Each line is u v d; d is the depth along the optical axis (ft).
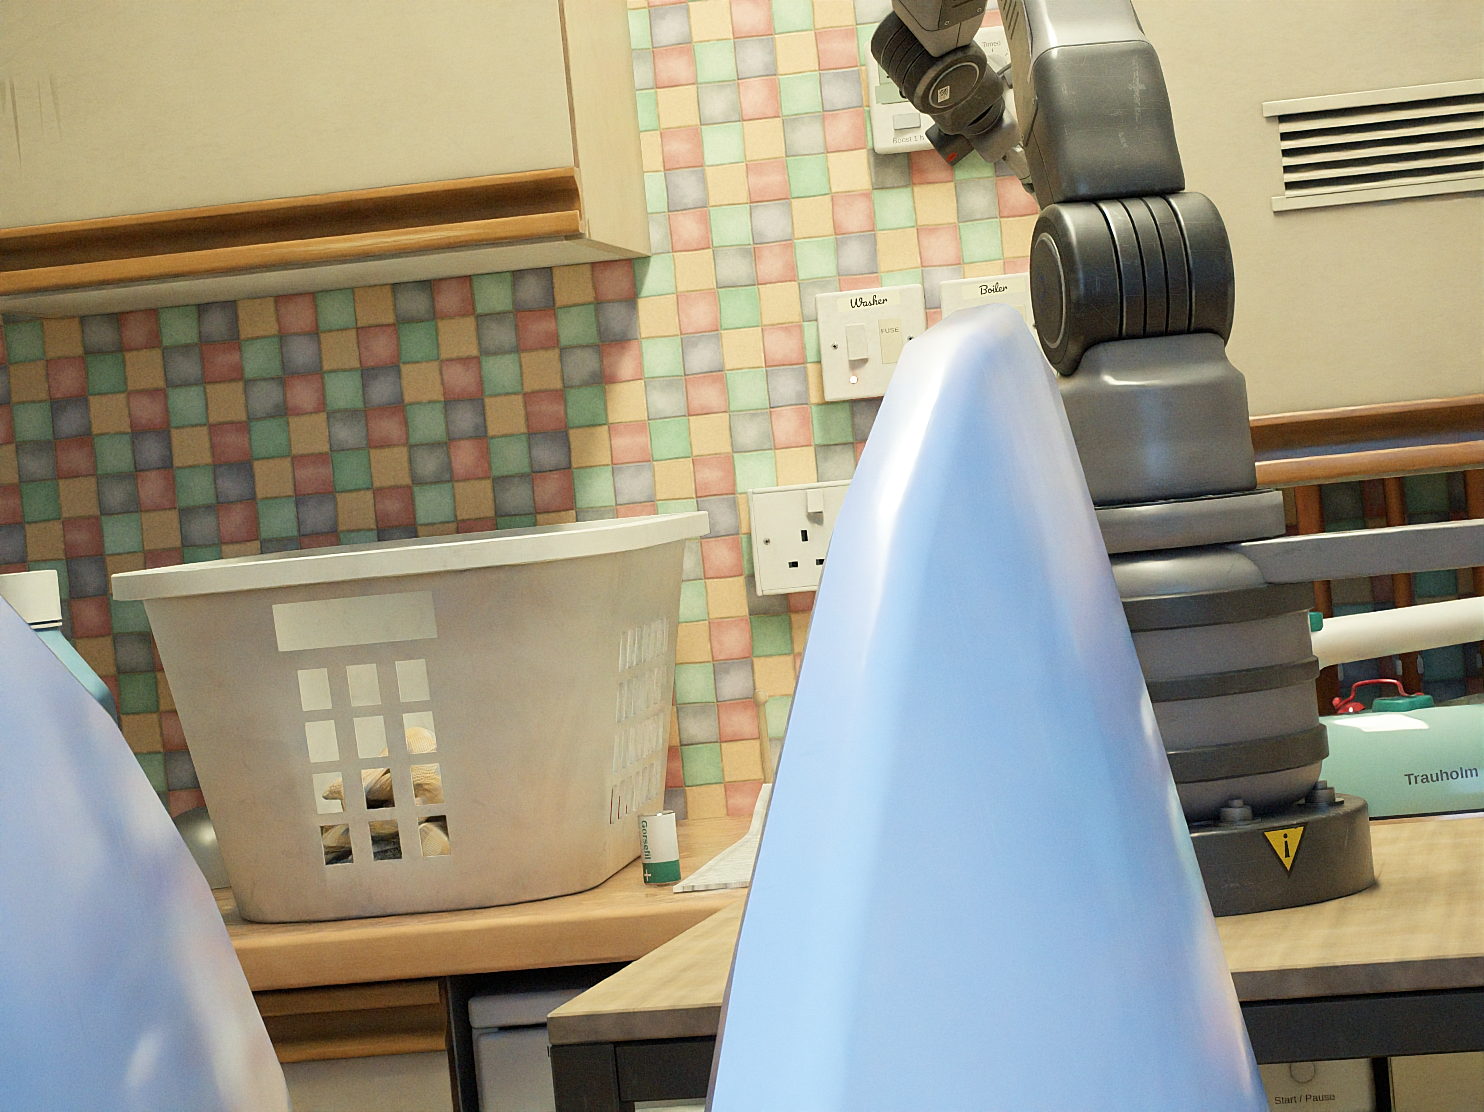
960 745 0.298
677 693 10.155
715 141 10.090
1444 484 9.864
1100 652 0.407
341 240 9.139
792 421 10.088
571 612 8.429
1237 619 6.655
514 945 8.230
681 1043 6.163
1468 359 8.625
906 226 10.029
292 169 9.179
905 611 0.294
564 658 8.438
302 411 10.266
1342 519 9.902
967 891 0.286
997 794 0.307
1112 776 0.378
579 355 10.159
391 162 9.146
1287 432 8.697
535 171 9.079
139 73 9.222
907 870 0.268
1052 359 6.898
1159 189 6.865
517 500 10.195
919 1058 0.257
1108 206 6.816
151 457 10.327
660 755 9.483
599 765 8.607
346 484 10.257
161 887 0.664
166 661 8.580
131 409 10.330
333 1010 8.329
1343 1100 8.112
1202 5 8.678
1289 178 8.656
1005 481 0.362
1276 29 8.658
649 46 10.105
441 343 10.208
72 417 10.353
